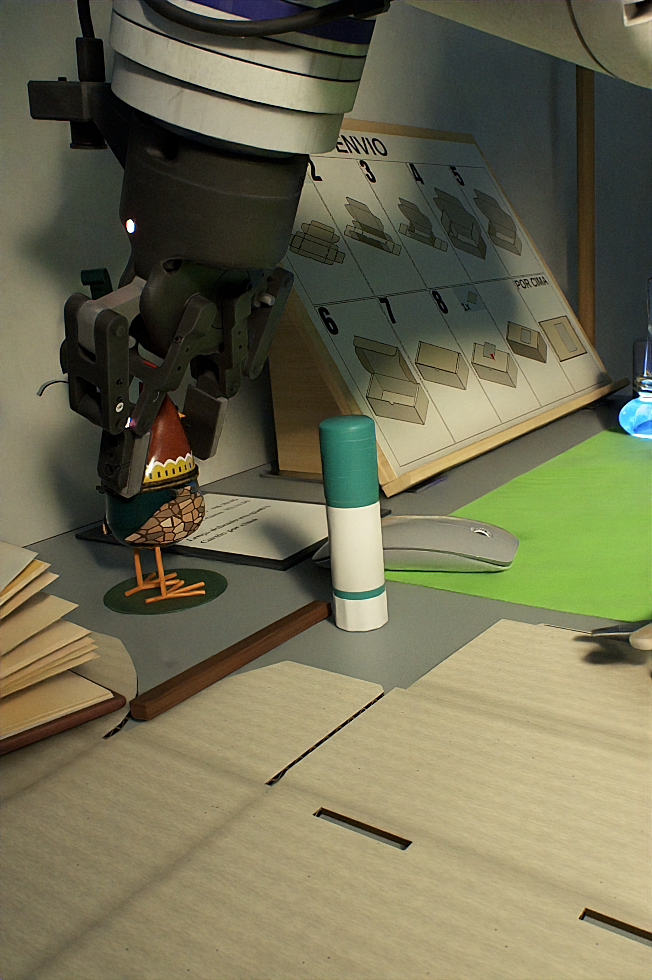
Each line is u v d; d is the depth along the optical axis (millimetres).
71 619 449
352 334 651
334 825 263
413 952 212
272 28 299
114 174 620
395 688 343
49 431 596
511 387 783
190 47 310
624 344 1481
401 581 461
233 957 215
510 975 203
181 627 427
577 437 769
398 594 446
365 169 770
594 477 632
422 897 230
